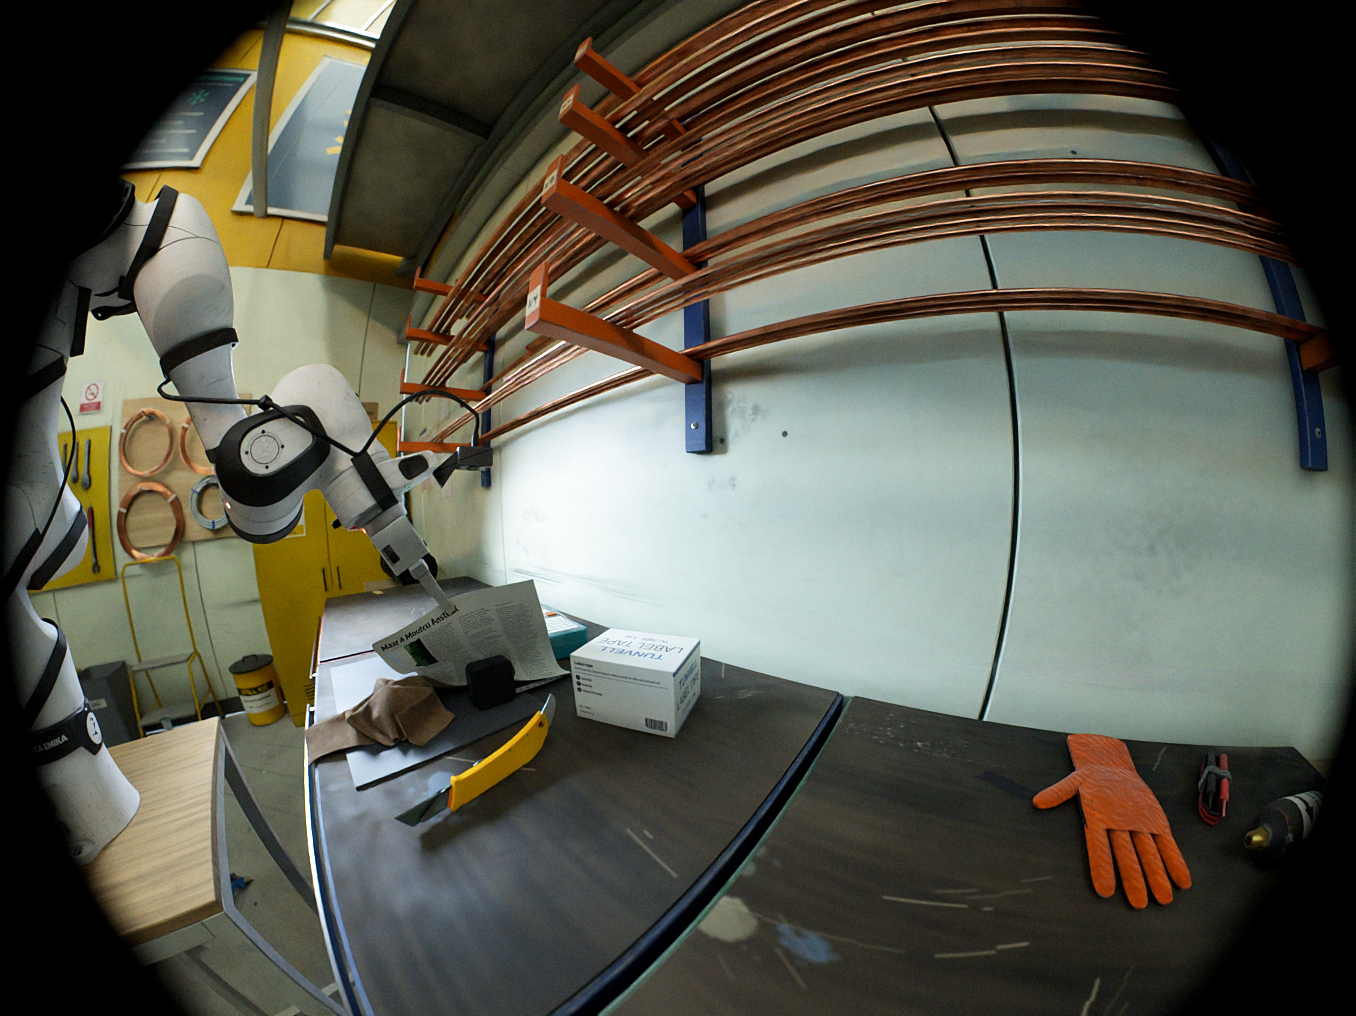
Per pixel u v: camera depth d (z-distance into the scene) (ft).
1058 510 0.896
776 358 1.509
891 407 1.240
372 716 1.010
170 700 2.706
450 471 1.186
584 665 1.288
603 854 0.703
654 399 1.990
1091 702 0.821
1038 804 0.599
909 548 1.273
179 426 2.817
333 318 5.096
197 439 3.212
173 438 2.750
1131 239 0.443
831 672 1.530
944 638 1.209
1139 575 0.701
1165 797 0.388
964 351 1.019
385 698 1.053
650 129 1.051
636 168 0.915
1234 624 0.403
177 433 2.808
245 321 3.481
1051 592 0.935
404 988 0.267
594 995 0.364
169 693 2.714
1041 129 0.469
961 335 1.011
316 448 0.745
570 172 1.293
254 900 1.231
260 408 0.591
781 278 1.415
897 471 1.266
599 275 2.179
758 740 1.185
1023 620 1.009
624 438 2.176
